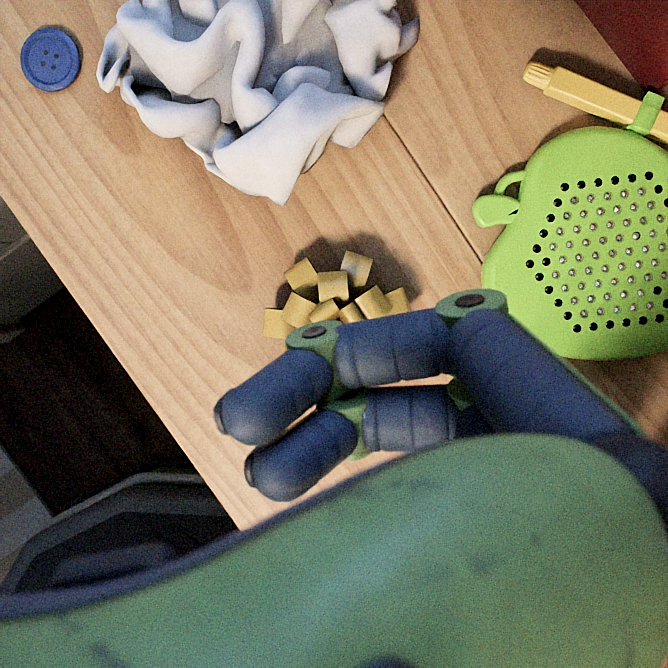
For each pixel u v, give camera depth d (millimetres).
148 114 278
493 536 59
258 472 127
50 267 925
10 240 738
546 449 70
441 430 136
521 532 60
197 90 285
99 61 295
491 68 302
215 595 55
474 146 306
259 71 286
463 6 299
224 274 319
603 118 299
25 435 1131
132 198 317
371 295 289
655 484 74
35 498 1137
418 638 53
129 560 67
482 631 55
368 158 309
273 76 291
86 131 314
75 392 1118
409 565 56
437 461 66
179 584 57
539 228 295
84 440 1127
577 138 290
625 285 296
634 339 299
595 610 61
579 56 299
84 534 868
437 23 301
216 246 318
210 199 315
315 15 290
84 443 1128
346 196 312
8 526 1146
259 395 124
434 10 300
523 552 59
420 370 135
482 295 137
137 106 277
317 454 131
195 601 54
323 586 54
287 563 56
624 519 67
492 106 304
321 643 51
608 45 298
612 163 290
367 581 54
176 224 317
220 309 321
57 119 314
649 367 314
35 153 317
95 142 315
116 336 325
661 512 73
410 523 59
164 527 861
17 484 1136
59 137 315
